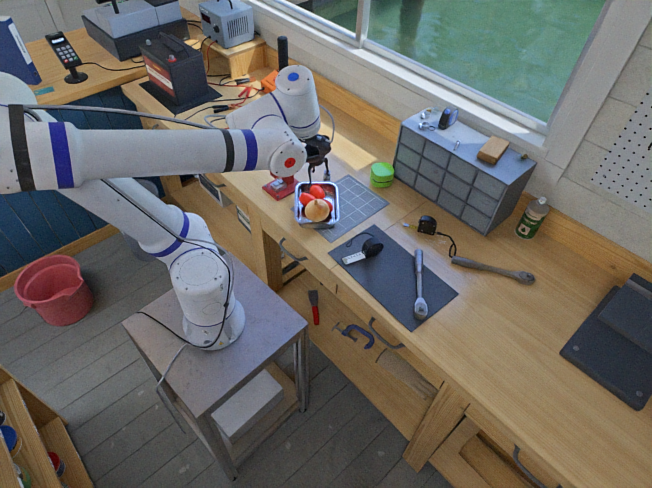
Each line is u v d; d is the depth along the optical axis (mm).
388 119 1822
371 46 1798
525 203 1522
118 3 2224
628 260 1345
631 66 1108
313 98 1141
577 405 1126
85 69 2177
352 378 1877
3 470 1096
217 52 2341
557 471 1025
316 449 1890
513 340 1247
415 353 1255
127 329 1404
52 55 2268
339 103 2009
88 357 2156
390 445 1906
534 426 1089
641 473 1022
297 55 2101
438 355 1213
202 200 2594
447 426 1417
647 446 1062
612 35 1096
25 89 905
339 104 2013
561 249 1478
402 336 1263
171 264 1278
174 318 1434
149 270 2517
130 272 2505
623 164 1216
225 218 2499
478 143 1467
